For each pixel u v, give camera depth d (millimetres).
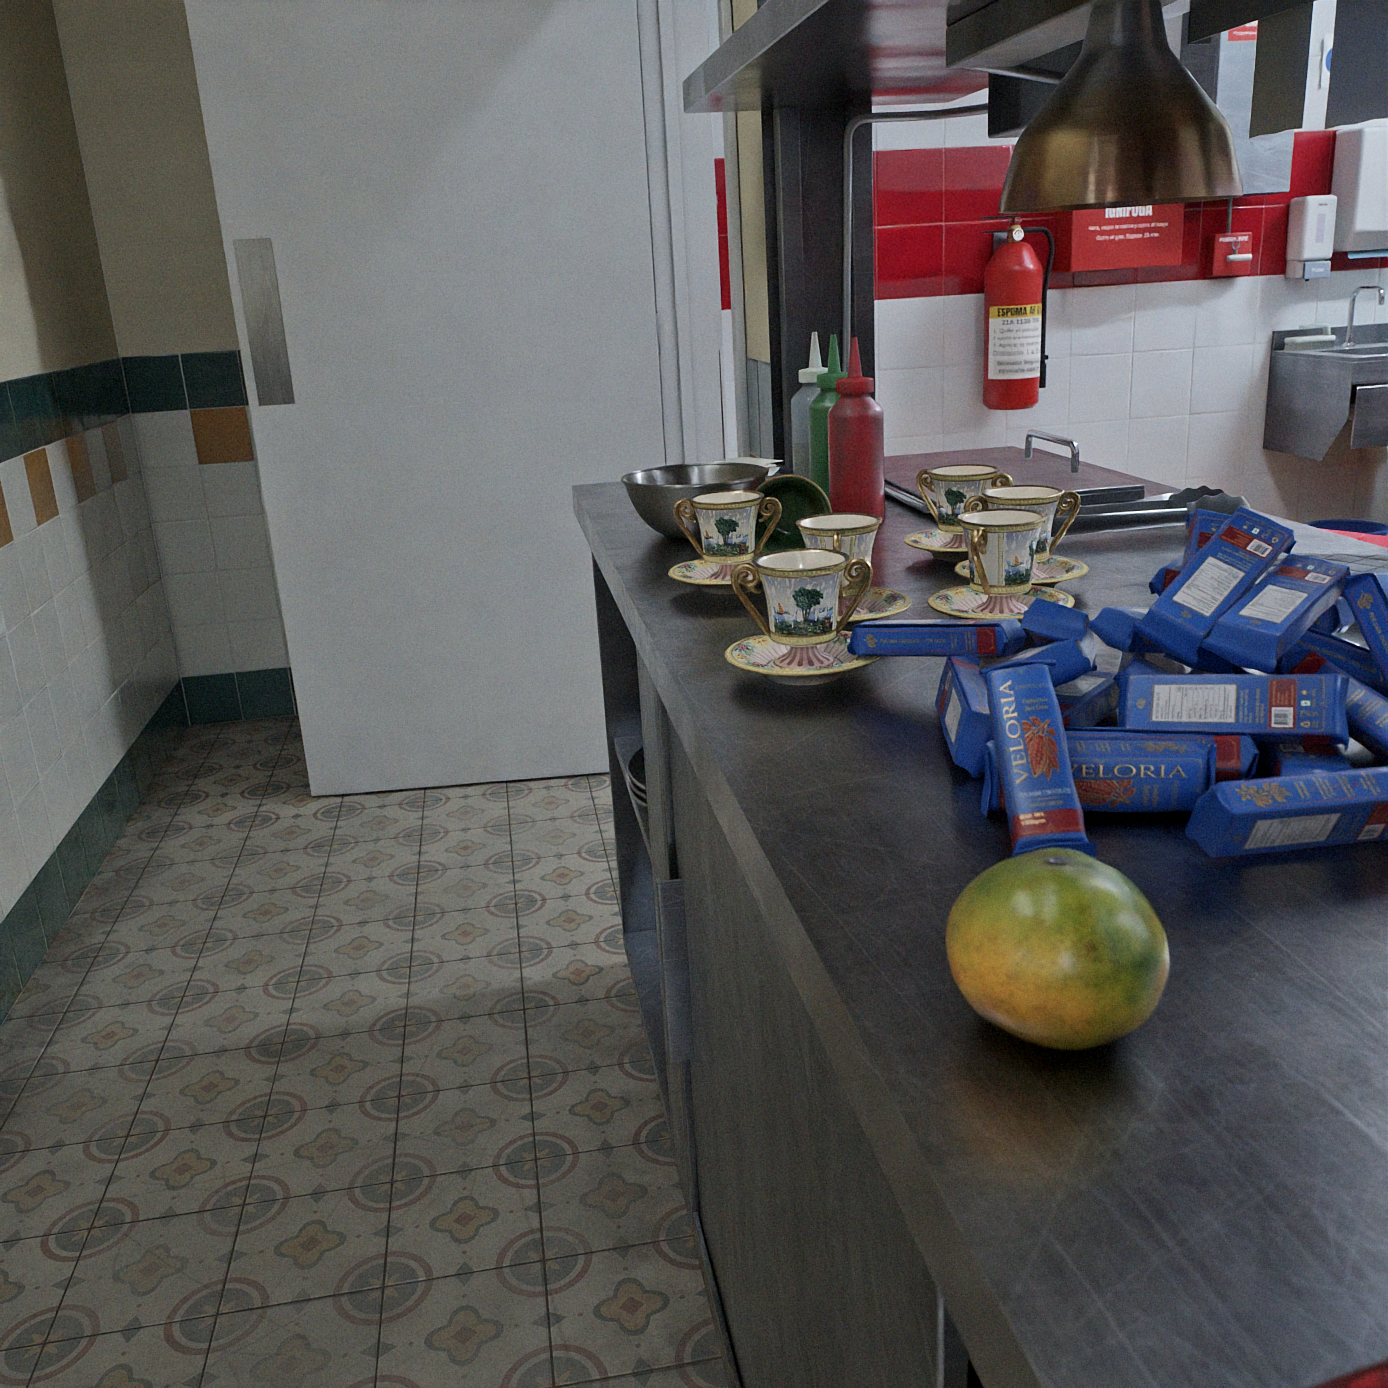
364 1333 1530
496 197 2771
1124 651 758
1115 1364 338
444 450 2926
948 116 1652
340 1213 1732
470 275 2816
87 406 3099
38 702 2572
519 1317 1540
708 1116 1232
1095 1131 428
